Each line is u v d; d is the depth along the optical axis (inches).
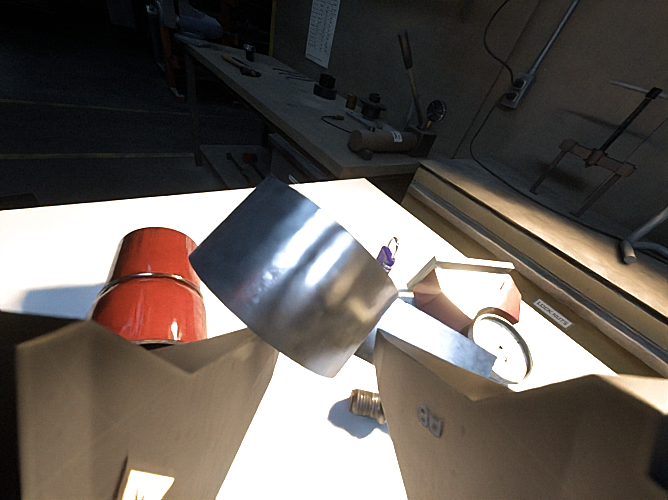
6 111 83.76
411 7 47.35
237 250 2.77
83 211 14.99
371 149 36.34
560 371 15.74
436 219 31.41
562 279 23.39
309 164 39.63
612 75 32.06
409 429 2.52
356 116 51.18
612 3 30.70
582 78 34.04
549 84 36.59
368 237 20.89
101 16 224.79
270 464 8.95
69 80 114.19
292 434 9.76
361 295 2.93
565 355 16.90
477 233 26.80
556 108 36.66
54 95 100.35
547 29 35.37
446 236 30.97
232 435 2.42
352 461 9.64
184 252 11.07
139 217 15.82
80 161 75.15
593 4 31.80
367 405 10.34
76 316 10.77
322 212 2.78
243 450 9.03
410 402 2.55
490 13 38.90
